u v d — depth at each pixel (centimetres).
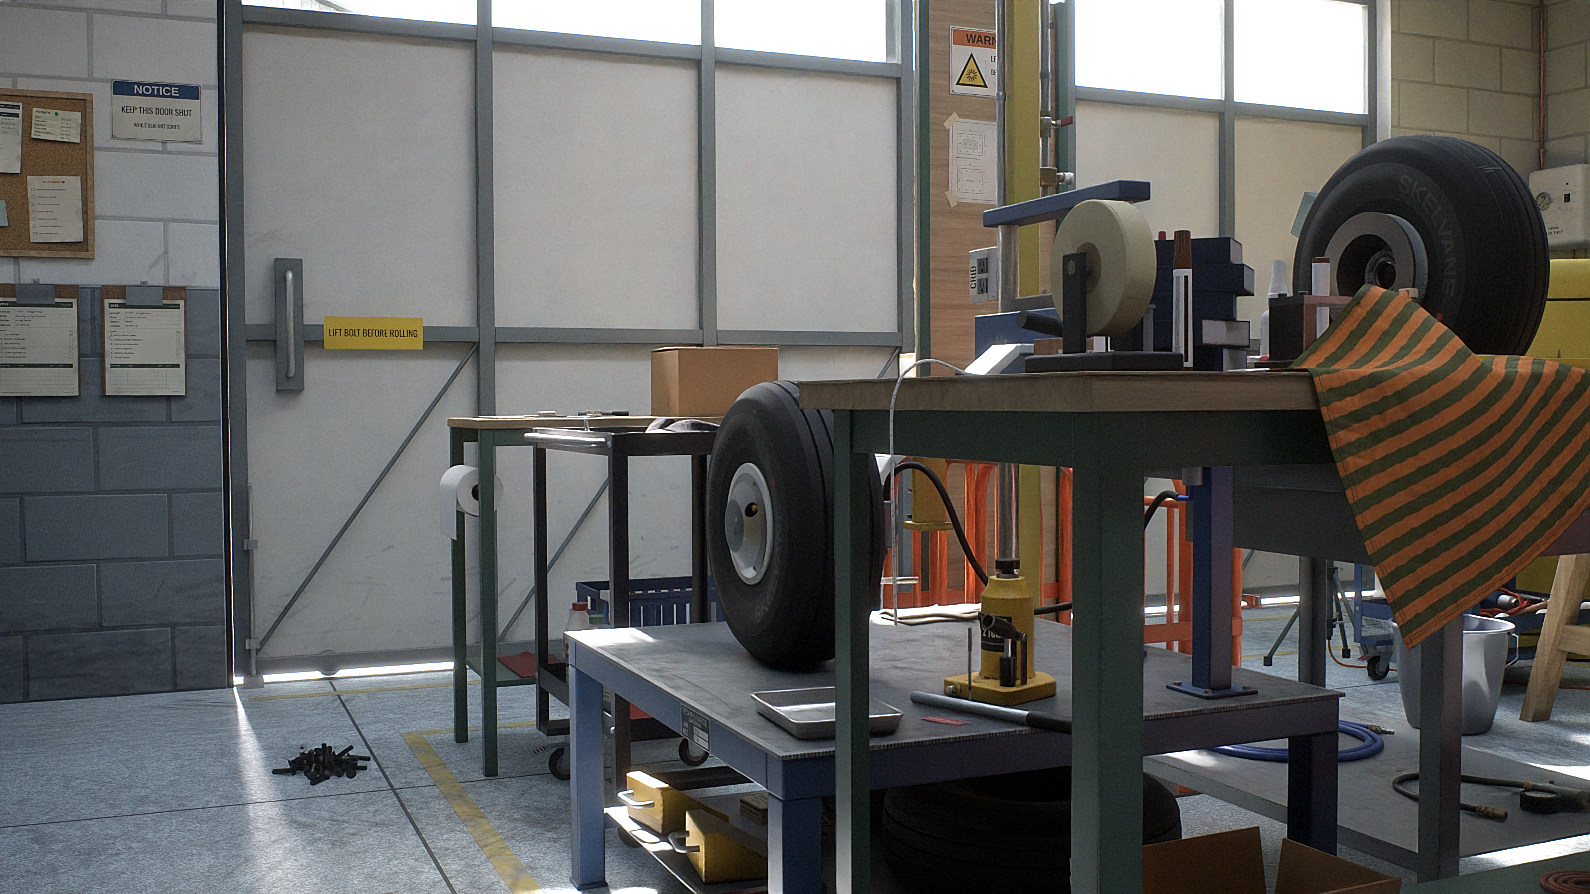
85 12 421.1
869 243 527.2
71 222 420.0
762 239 511.1
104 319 424.0
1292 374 115.6
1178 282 122.8
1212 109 588.2
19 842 285.4
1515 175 215.2
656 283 496.5
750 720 188.8
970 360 386.4
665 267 497.5
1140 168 579.9
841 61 516.8
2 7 412.4
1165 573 589.8
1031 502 290.0
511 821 301.2
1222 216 593.2
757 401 223.4
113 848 282.0
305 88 450.4
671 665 228.3
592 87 485.9
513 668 353.9
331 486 456.8
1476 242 209.2
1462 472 121.4
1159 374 110.5
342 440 457.7
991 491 390.0
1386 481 118.8
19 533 418.2
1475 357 124.6
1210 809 306.7
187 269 433.9
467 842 286.7
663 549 500.0
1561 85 640.4
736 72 505.6
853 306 525.4
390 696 429.7
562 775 333.2
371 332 456.4
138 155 427.8
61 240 418.5
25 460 418.2
